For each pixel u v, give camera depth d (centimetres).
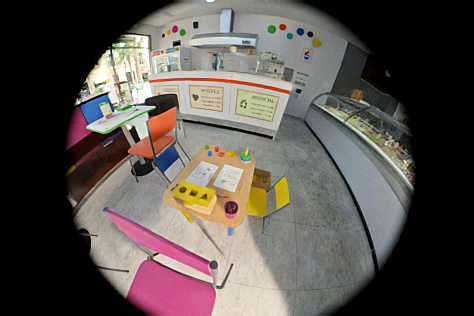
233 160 84.8
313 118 296.5
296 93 297.6
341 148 167.6
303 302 47.4
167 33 235.0
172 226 82.5
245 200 60.6
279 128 275.6
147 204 91.5
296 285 58.0
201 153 86.4
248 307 47.0
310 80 281.0
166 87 182.1
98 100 80.4
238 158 87.3
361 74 202.8
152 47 247.7
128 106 88.7
